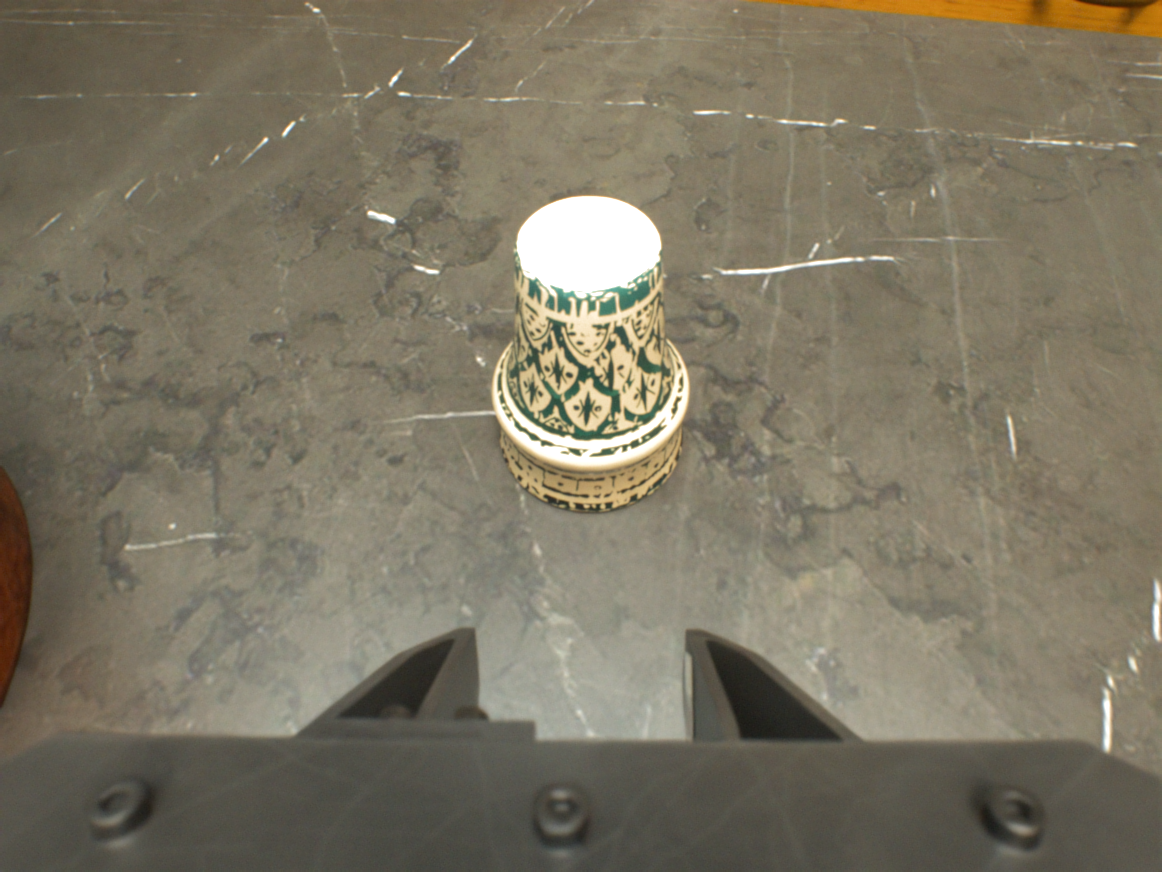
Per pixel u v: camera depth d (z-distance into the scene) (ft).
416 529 0.999
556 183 1.408
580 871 0.195
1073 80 1.584
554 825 0.198
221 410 1.117
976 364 1.144
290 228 1.348
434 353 1.174
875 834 0.203
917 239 1.306
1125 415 1.086
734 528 0.993
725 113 1.529
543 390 0.876
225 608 0.940
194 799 0.214
